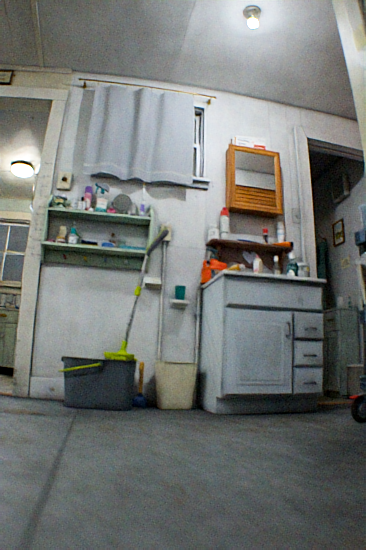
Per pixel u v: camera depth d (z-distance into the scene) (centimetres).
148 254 233.7
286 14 220.4
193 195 278.4
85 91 282.2
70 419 159.1
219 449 115.1
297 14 219.2
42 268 248.1
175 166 272.0
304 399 220.9
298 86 289.1
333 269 391.4
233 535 50.8
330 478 79.4
